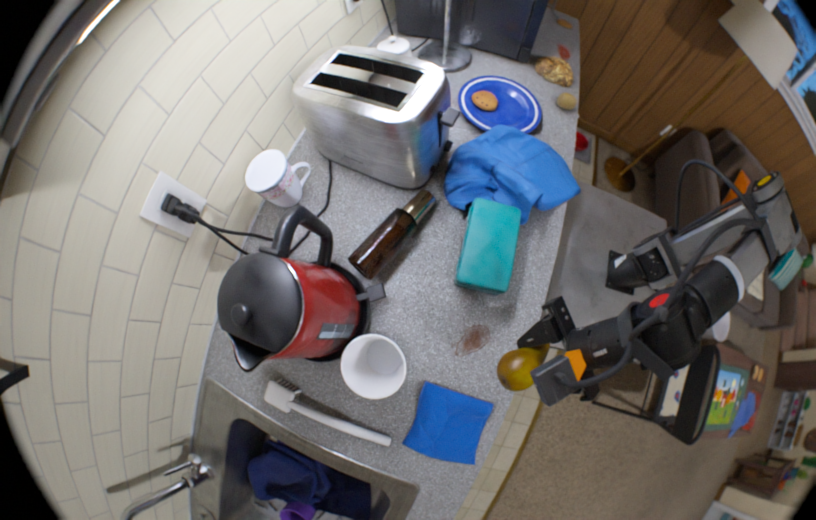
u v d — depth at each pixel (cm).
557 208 51.5
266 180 40.9
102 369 18.3
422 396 43.2
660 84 97.1
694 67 72.1
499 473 116.0
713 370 82.8
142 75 15.7
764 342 120.8
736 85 58.6
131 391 24.1
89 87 8.8
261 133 43.6
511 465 116.9
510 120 55.9
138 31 11.1
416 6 52.4
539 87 59.2
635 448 114.1
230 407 42.3
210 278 42.9
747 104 60.8
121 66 11.9
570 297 52.6
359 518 50.4
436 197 51.9
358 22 53.1
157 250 28.8
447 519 37.7
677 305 17.8
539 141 52.3
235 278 26.2
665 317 18.3
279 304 25.6
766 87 40.5
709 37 50.2
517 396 126.2
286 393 40.1
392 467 40.7
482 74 59.9
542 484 113.0
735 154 77.6
